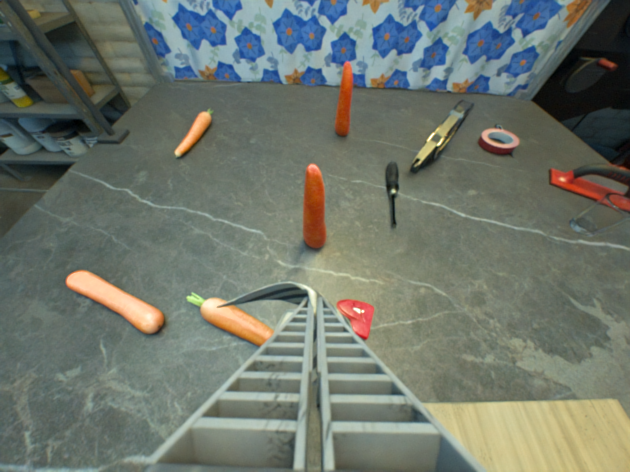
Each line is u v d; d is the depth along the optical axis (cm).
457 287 38.1
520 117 76.9
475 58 78.1
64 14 114.1
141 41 71.7
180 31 73.7
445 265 40.6
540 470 24.4
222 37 74.2
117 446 24.8
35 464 23.6
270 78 85.0
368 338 32.8
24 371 28.5
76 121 170.5
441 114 75.4
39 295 34.3
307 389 6.4
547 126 74.0
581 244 44.8
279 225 44.5
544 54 77.1
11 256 38.0
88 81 147.8
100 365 29.3
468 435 26.0
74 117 126.4
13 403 26.5
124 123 64.3
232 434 5.2
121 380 28.5
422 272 39.5
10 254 38.2
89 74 144.3
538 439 26.0
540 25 70.7
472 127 71.1
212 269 38.2
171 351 30.7
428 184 53.7
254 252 40.6
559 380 30.4
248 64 80.5
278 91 80.6
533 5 67.4
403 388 6.4
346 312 33.8
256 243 41.7
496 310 36.0
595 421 27.1
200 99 74.7
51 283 35.6
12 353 29.6
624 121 175.8
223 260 39.3
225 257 39.7
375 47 76.0
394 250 42.1
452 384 29.7
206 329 32.6
